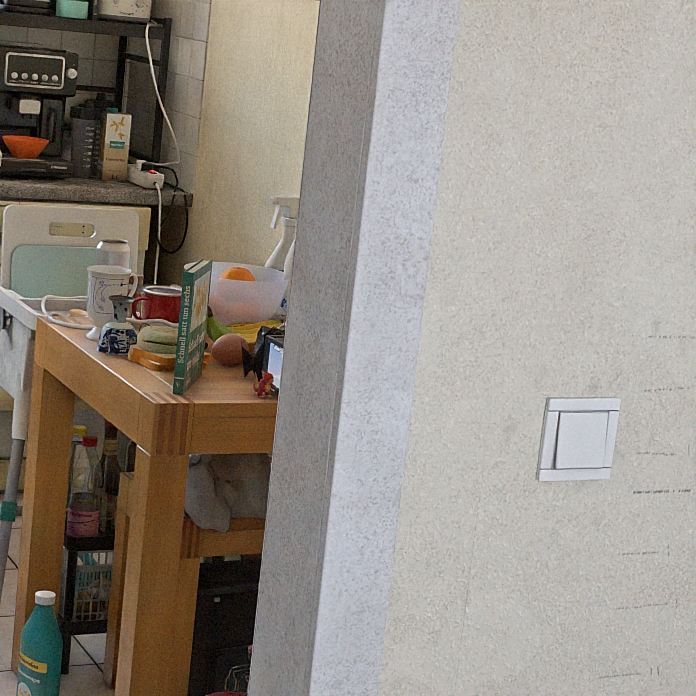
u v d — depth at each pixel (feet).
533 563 5.552
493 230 5.210
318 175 5.237
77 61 15.646
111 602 11.744
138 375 10.073
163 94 16.147
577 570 5.636
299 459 5.339
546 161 5.237
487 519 5.436
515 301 5.300
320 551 5.202
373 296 5.049
